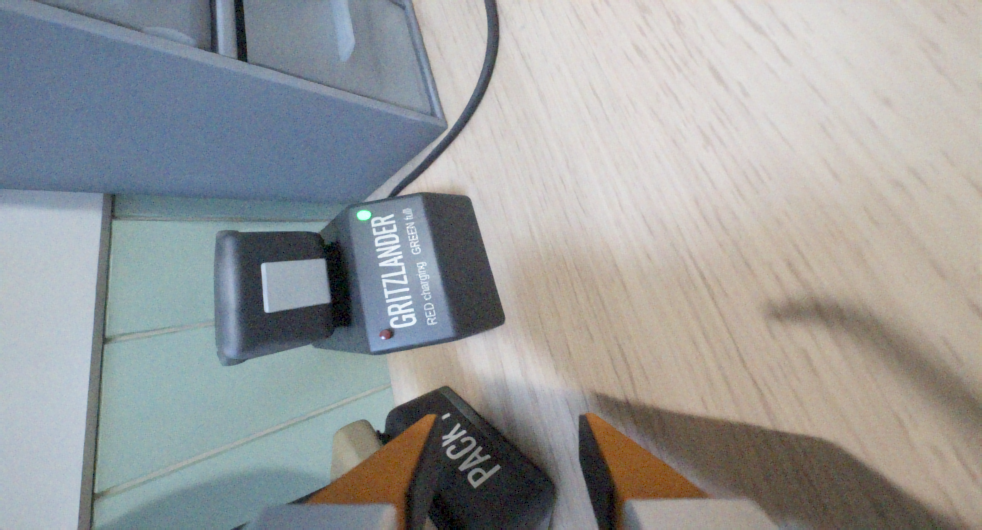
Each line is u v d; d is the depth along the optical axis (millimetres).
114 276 182
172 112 134
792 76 78
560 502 133
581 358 125
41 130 130
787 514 81
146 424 169
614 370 115
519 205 148
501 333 158
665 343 102
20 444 142
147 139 148
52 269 167
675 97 98
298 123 157
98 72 108
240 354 116
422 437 80
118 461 158
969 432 61
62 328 162
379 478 67
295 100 140
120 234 190
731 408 89
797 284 79
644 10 104
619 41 111
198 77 118
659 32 101
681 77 97
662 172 101
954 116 62
